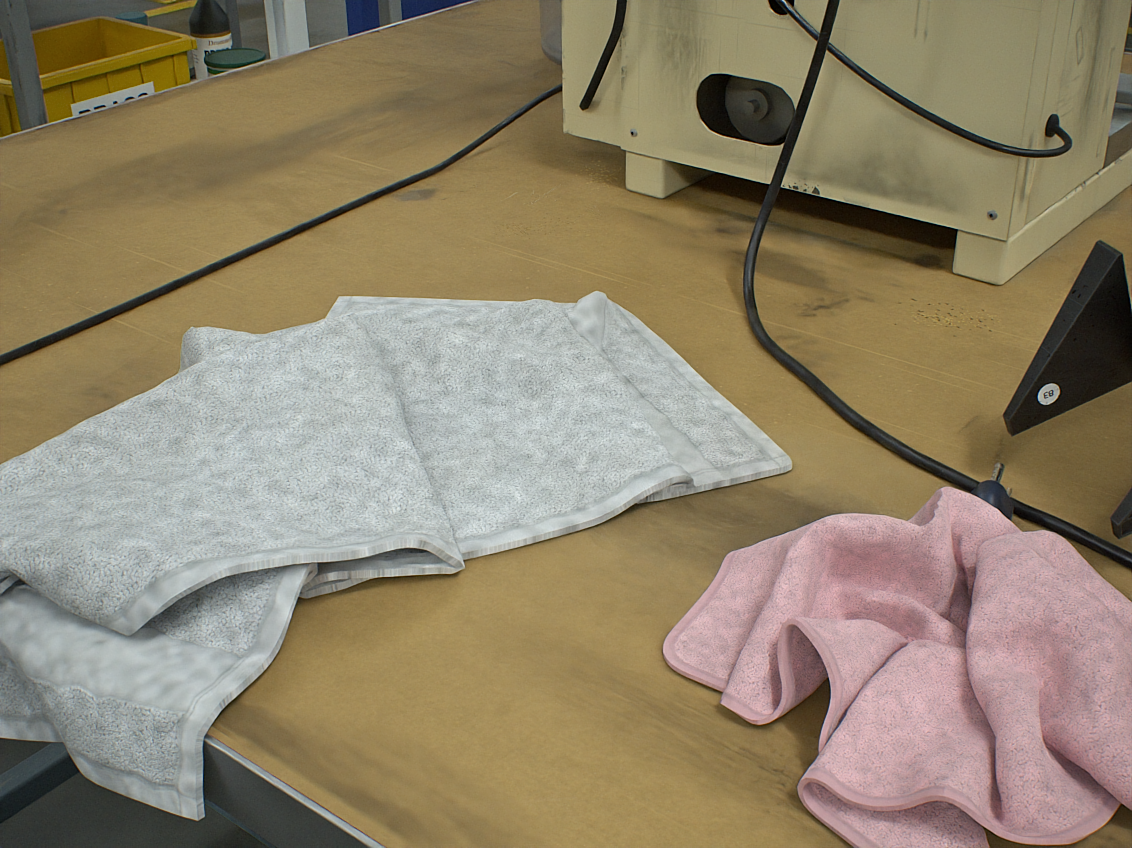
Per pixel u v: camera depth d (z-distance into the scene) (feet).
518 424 2.580
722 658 2.011
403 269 3.257
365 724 1.921
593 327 2.833
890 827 1.719
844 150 3.213
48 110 8.385
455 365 2.696
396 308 2.858
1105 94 3.276
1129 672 1.805
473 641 2.073
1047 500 2.377
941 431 2.581
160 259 3.329
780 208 3.555
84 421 2.460
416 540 2.146
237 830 5.158
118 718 1.965
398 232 3.453
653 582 2.193
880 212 3.521
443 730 1.909
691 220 3.493
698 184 3.712
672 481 2.351
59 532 2.111
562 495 2.376
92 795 5.323
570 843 1.730
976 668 1.854
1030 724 1.750
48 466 2.364
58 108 8.432
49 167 3.902
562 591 2.176
